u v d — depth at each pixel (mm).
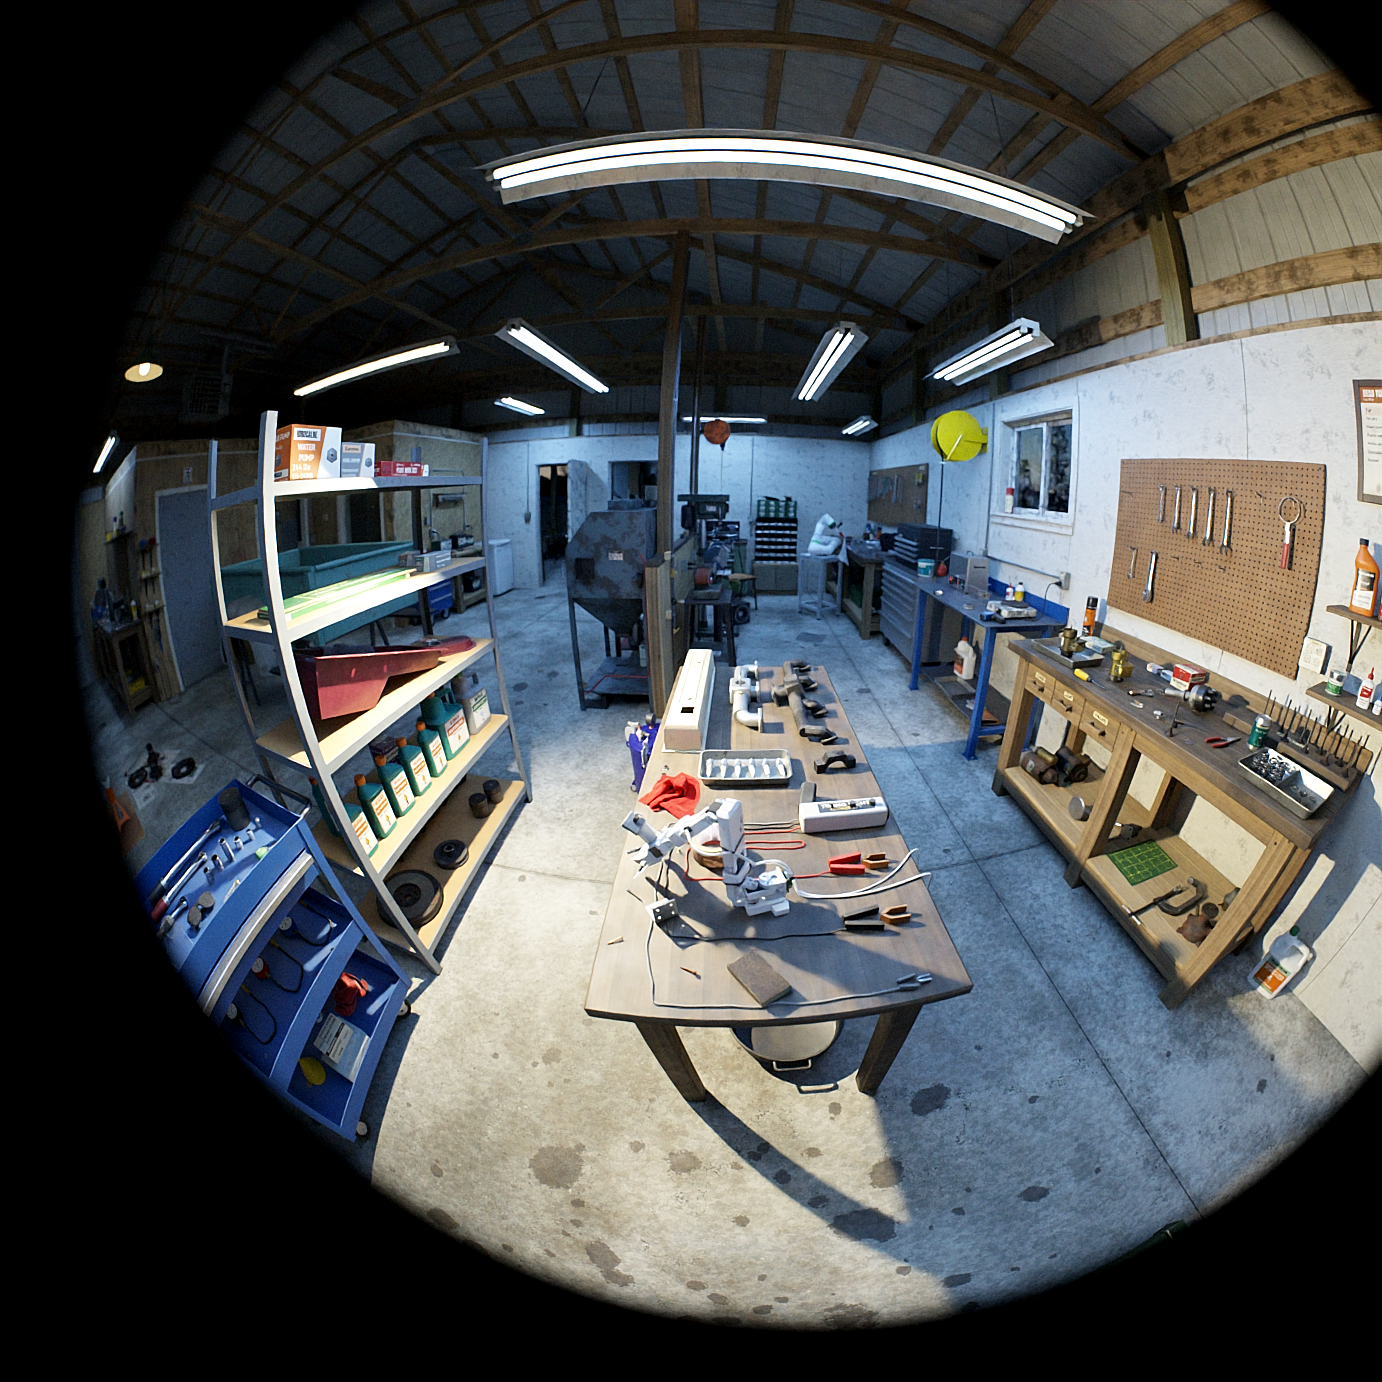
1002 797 2247
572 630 2885
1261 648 1174
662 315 4476
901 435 5591
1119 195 1508
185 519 1269
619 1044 825
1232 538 1332
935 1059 839
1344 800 561
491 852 1522
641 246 4861
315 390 2389
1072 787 1978
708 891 777
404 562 1406
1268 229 799
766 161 1178
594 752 2516
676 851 882
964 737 2937
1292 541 1028
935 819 2100
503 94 1601
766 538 6816
